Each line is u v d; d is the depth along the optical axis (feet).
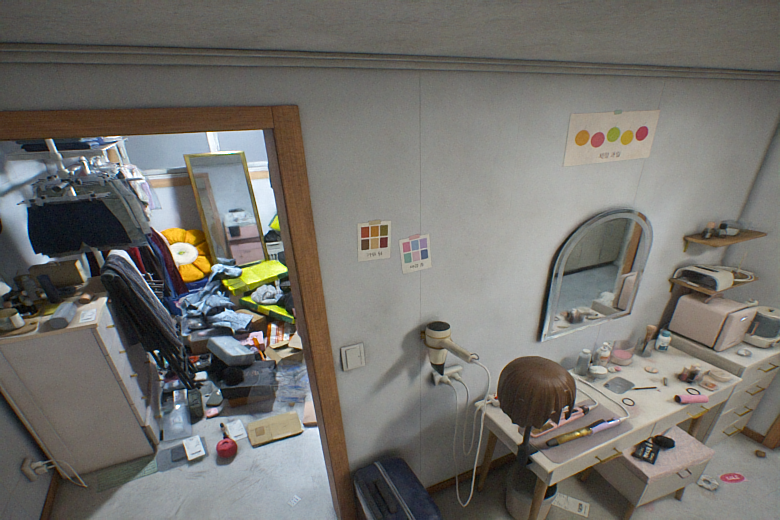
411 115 3.524
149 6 1.601
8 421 5.903
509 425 5.105
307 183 3.375
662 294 6.695
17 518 5.394
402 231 4.016
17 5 1.516
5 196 7.882
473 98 3.696
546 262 5.113
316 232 3.642
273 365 8.961
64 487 6.629
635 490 5.489
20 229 8.135
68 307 5.987
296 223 3.489
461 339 5.088
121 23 1.876
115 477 6.799
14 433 5.961
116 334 6.886
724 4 1.742
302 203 3.433
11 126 2.447
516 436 4.928
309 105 3.143
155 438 7.174
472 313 4.959
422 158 3.753
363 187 3.638
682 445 5.705
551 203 4.694
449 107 3.637
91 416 6.488
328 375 4.396
